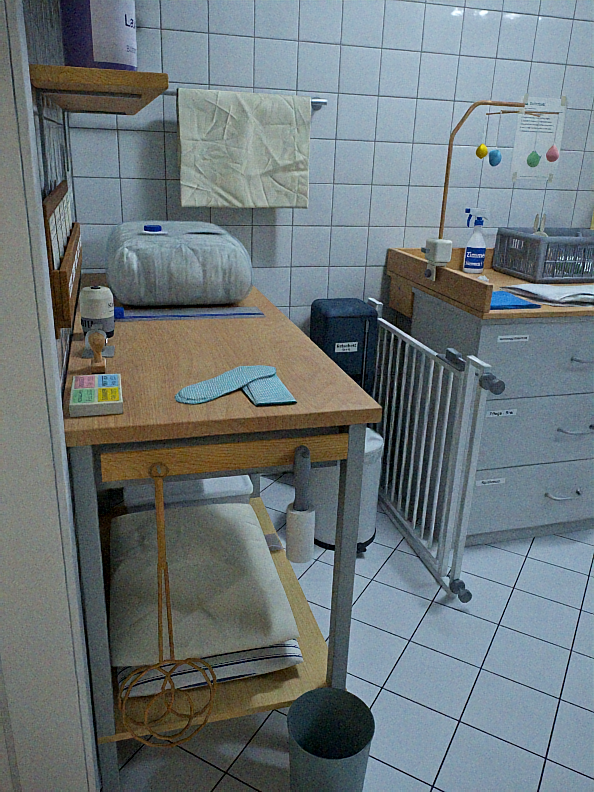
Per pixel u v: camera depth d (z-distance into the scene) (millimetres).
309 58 2221
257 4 2121
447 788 1422
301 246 2443
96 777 1241
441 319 2201
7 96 792
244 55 2163
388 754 1496
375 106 2338
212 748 1493
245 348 1484
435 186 2507
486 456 2147
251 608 1429
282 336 1591
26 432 942
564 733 1570
